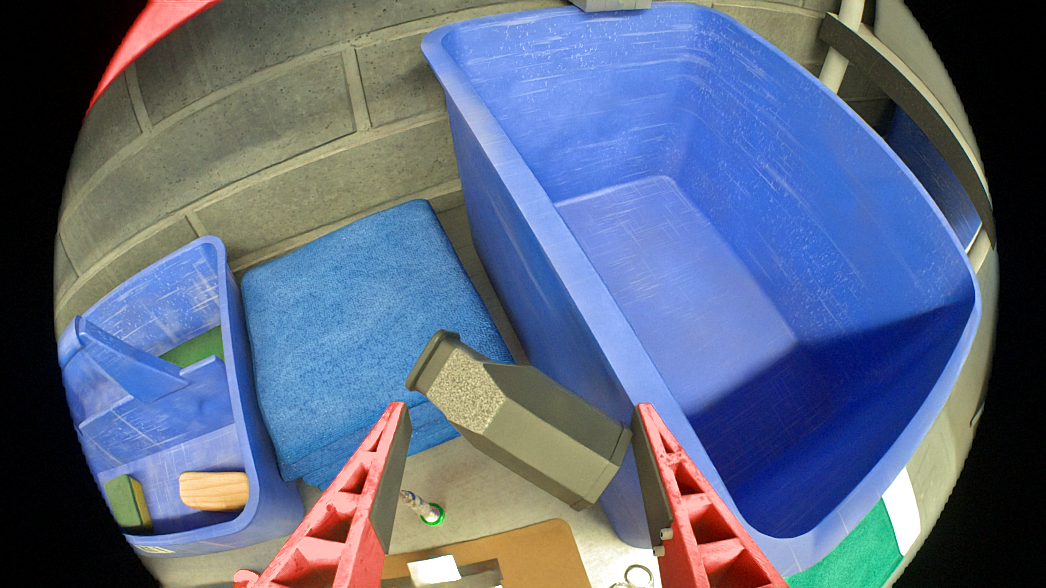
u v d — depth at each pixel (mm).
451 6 342
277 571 70
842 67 529
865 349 345
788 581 285
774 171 405
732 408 398
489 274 460
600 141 489
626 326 177
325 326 353
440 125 441
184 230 375
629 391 162
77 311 324
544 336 320
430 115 430
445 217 530
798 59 575
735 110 425
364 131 409
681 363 425
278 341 346
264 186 394
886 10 405
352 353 344
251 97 317
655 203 545
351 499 93
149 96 249
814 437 356
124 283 330
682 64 443
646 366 167
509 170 226
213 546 265
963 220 629
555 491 116
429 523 334
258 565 299
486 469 371
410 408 337
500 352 352
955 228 671
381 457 107
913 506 309
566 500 118
